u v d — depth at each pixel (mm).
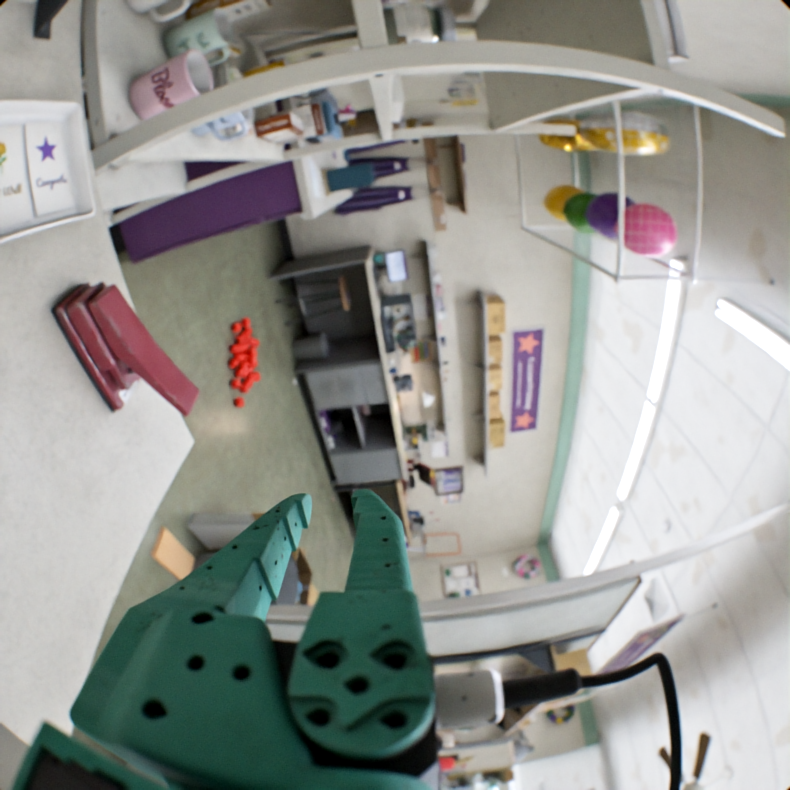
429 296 3836
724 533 1173
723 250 1605
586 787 3029
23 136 139
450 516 5762
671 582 2421
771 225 1134
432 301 3866
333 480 4444
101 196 631
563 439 4918
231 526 1585
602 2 247
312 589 2410
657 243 1293
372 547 89
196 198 1115
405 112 2506
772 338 1270
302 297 3229
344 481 4360
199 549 1645
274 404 2981
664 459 2650
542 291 3780
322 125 885
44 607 160
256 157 774
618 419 3479
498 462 5128
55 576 182
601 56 247
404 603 57
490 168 3093
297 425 3487
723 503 1852
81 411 247
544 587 1246
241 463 2280
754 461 1555
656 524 2762
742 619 1434
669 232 1258
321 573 3481
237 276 2473
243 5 379
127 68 276
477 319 3974
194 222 1164
